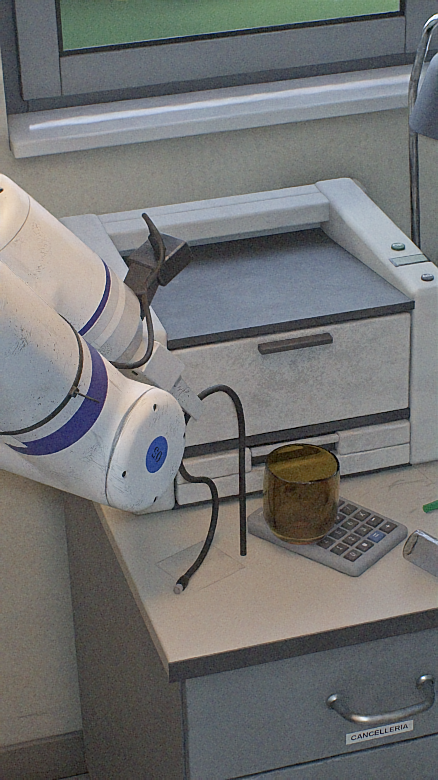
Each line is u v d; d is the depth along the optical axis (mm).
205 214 2052
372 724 1825
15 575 2435
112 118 2174
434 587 1763
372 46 2273
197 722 1755
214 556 1822
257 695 1761
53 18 2133
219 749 1780
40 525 2408
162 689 1843
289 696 1774
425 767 1877
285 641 1698
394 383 1895
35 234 1422
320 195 2092
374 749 1845
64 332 1241
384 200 2325
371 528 1832
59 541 2430
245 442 1880
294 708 1784
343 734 1820
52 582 2459
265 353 1815
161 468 1365
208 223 2041
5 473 2353
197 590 1770
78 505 2208
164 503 1881
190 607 1745
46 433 1262
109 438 1307
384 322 1854
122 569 1843
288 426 1881
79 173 2181
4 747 2567
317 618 1723
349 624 1714
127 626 1995
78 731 2594
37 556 2431
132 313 1527
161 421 1347
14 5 2113
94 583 2185
